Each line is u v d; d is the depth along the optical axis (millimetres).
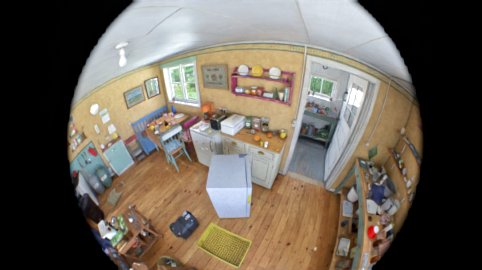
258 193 2033
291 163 2579
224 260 1133
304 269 960
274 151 1593
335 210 1617
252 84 1713
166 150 2195
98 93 1245
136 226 926
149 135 2396
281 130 1822
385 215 601
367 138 1197
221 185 1190
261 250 1275
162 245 1164
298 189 2058
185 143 3113
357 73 914
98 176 1405
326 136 2889
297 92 1465
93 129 1337
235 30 802
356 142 1316
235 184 1204
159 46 861
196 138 2099
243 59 1553
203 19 461
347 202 1464
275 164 1719
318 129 3194
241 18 506
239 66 1642
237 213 1568
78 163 929
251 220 1650
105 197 1447
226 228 1540
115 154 1862
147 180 2083
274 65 1414
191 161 2586
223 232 1487
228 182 1222
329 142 3127
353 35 341
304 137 3355
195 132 2028
